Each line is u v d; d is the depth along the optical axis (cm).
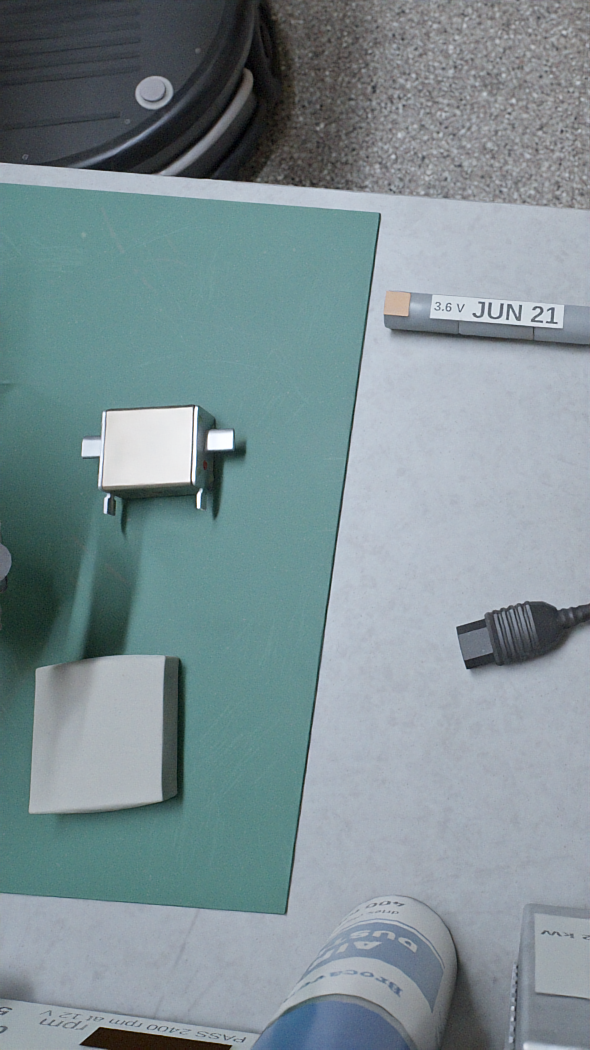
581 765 50.6
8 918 48.0
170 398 55.0
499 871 49.1
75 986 47.3
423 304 54.8
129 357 55.6
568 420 55.5
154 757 47.8
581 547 53.6
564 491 54.4
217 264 57.3
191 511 53.3
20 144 124.1
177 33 129.0
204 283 56.9
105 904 48.3
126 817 49.1
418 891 48.8
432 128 155.3
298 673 51.2
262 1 148.0
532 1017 32.5
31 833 48.8
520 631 50.3
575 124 156.1
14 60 127.3
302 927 48.2
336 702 51.1
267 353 55.9
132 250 57.4
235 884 48.4
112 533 52.9
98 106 125.8
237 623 51.8
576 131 155.8
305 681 51.1
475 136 155.1
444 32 160.2
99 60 127.5
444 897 48.7
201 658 51.3
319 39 159.3
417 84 157.4
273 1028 32.8
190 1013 47.1
